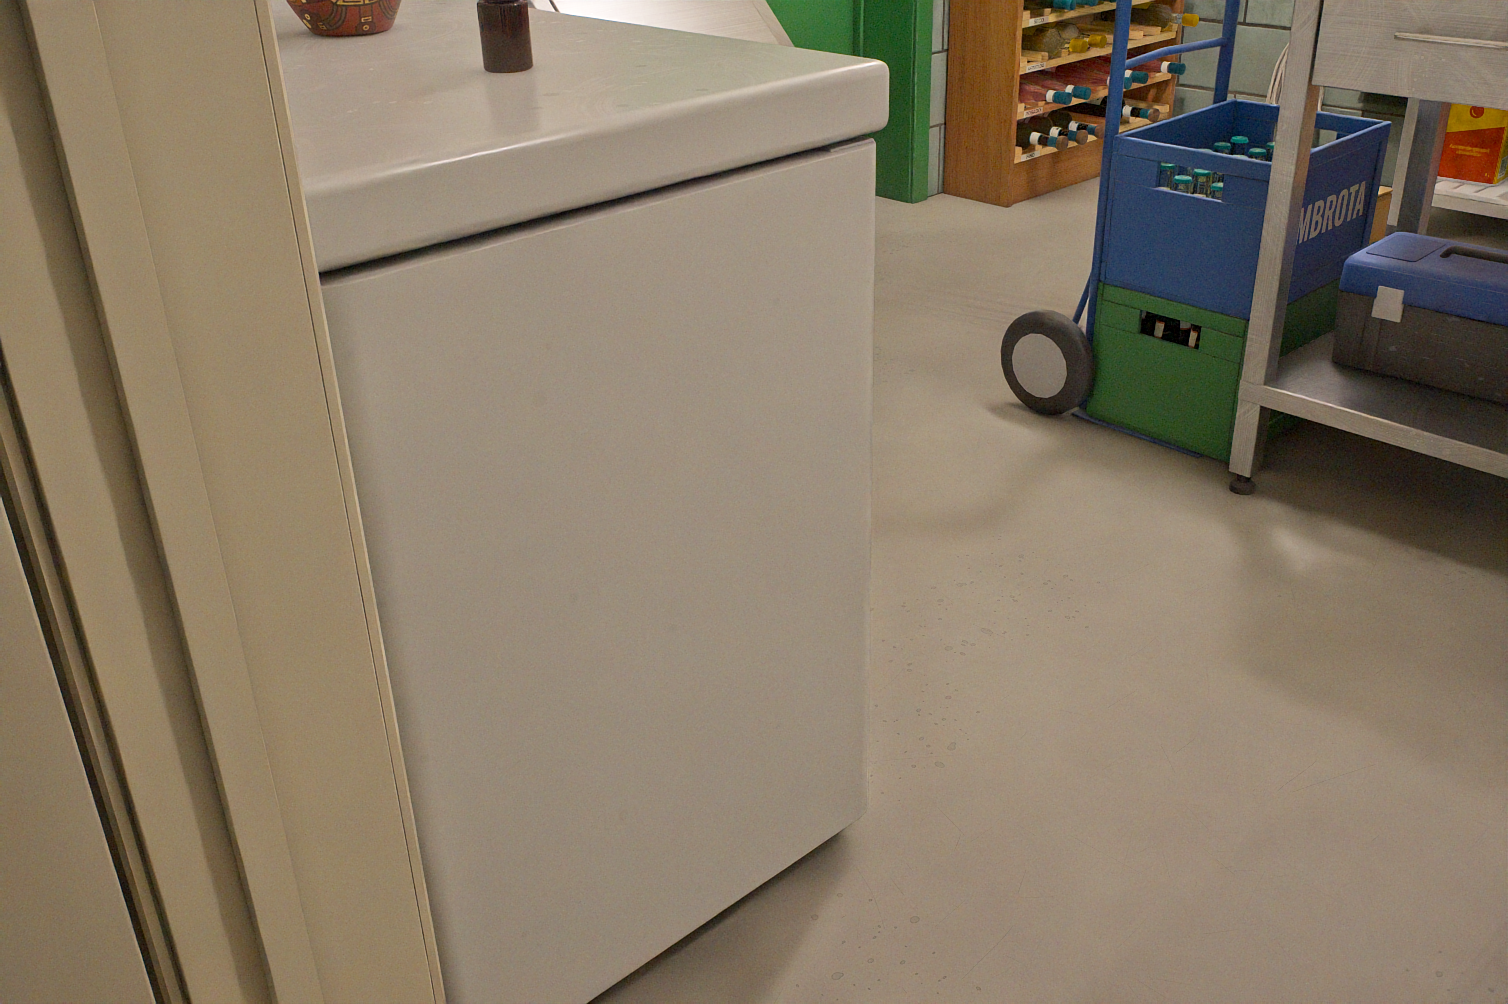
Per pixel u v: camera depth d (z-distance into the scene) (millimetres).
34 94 625
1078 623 1994
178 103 669
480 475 1051
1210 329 2362
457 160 955
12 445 673
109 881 711
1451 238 3554
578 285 1058
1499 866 1534
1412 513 2260
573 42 1341
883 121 1232
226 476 747
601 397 1109
